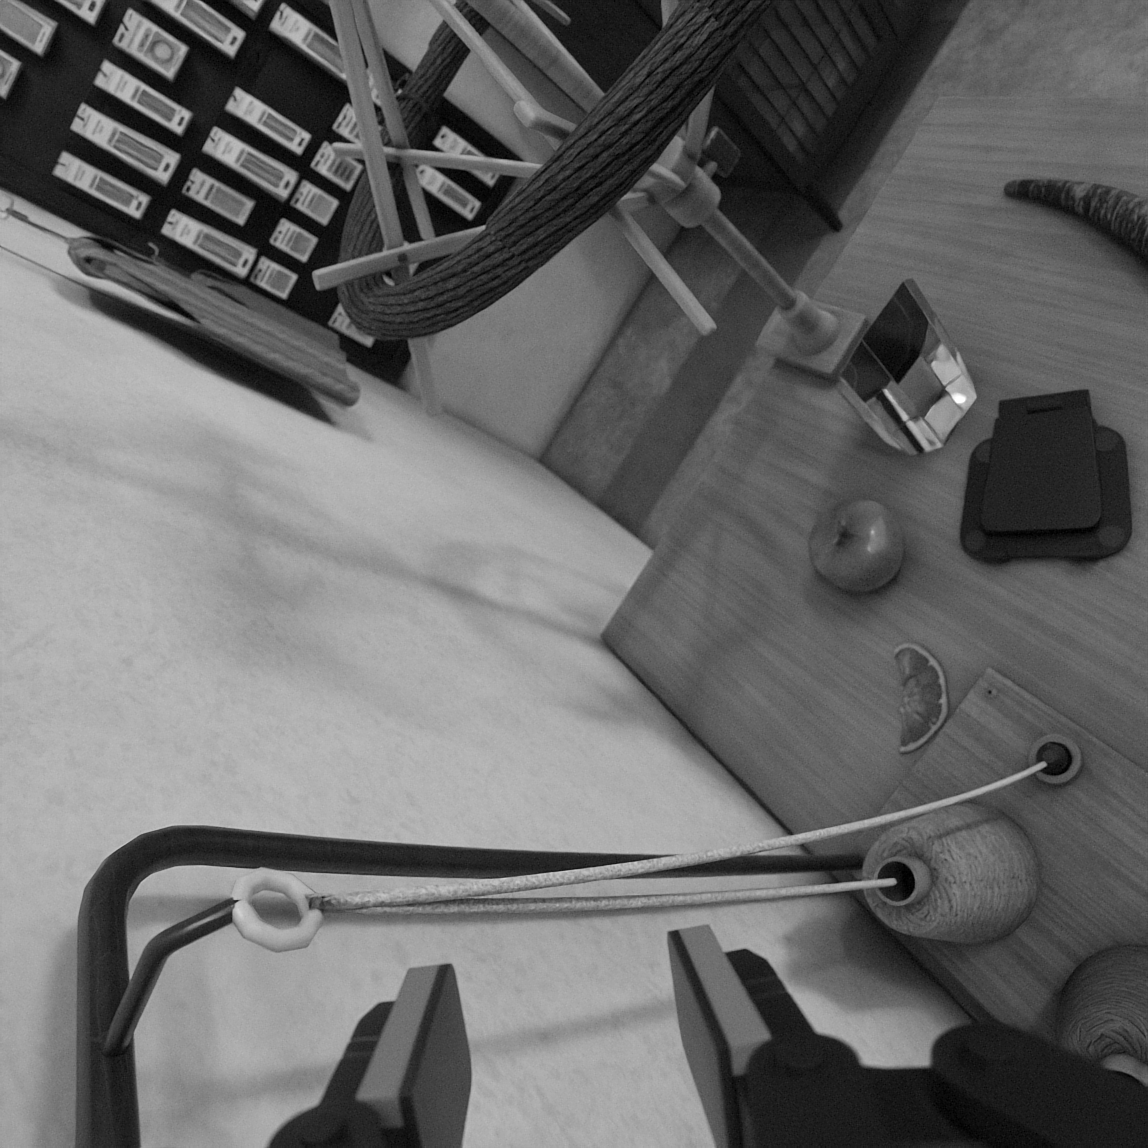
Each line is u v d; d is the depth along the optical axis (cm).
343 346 191.8
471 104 179.7
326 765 32.2
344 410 117.1
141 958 12.0
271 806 27.6
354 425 114.3
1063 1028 30.4
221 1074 16.8
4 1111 13.2
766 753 61.3
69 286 87.6
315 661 40.3
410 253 44.3
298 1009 20.0
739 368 194.4
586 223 31.4
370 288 43.6
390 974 23.4
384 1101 7.1
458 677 49.9
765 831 55.8
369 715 38.5
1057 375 51.7
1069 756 41.8
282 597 45.0
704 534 73.7
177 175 151.1
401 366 203.5
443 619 58.5
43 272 86.2
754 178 173.3
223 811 25.7
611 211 32.6
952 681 51.6
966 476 55.3
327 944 23.0
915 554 56.7
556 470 240.7
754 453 72.1
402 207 173.0
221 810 25.7
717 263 213.7
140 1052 16.1
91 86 133.6
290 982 20.7
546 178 29.8
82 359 63.4
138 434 55.0
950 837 36.6
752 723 63.2
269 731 31.9
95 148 139.6
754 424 73.1
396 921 25.9
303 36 144.7
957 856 35.4
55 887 18.6
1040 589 48.8
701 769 60.8
